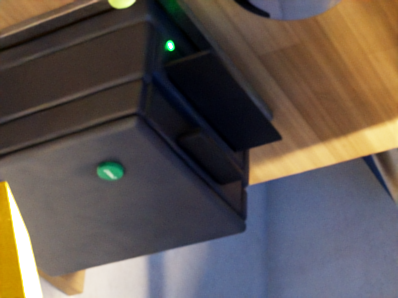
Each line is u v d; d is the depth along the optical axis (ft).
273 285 4.782
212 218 2.470
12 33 2.491
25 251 0.331
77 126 2.233
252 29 2.483
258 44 2.531
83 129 2.229
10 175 2.339
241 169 2.601
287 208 4.989
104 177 2.301
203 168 2.383
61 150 2.239
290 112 2.773
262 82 2.663
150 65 2.252
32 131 2.305
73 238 2.590
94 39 2.375
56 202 2.436
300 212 4.934
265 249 4.885
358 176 4.870
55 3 2.433
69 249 2.643
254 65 2.604
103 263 2.704
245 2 2.107
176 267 3.993
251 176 3.064
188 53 2.462
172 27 2.415
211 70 2.308
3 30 2.512
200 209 2.435
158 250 2.626
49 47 2.453
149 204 2.425
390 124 2.801
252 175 3.059
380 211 4.695
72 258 2.686
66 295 3.250
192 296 4.055
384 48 2.523
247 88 2.643
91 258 2.682
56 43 2.445
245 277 4.581
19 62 2.494
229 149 2.542
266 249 4.897
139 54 2.255
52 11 2.445
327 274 4.658
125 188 2.367
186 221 2.488
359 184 4.841
